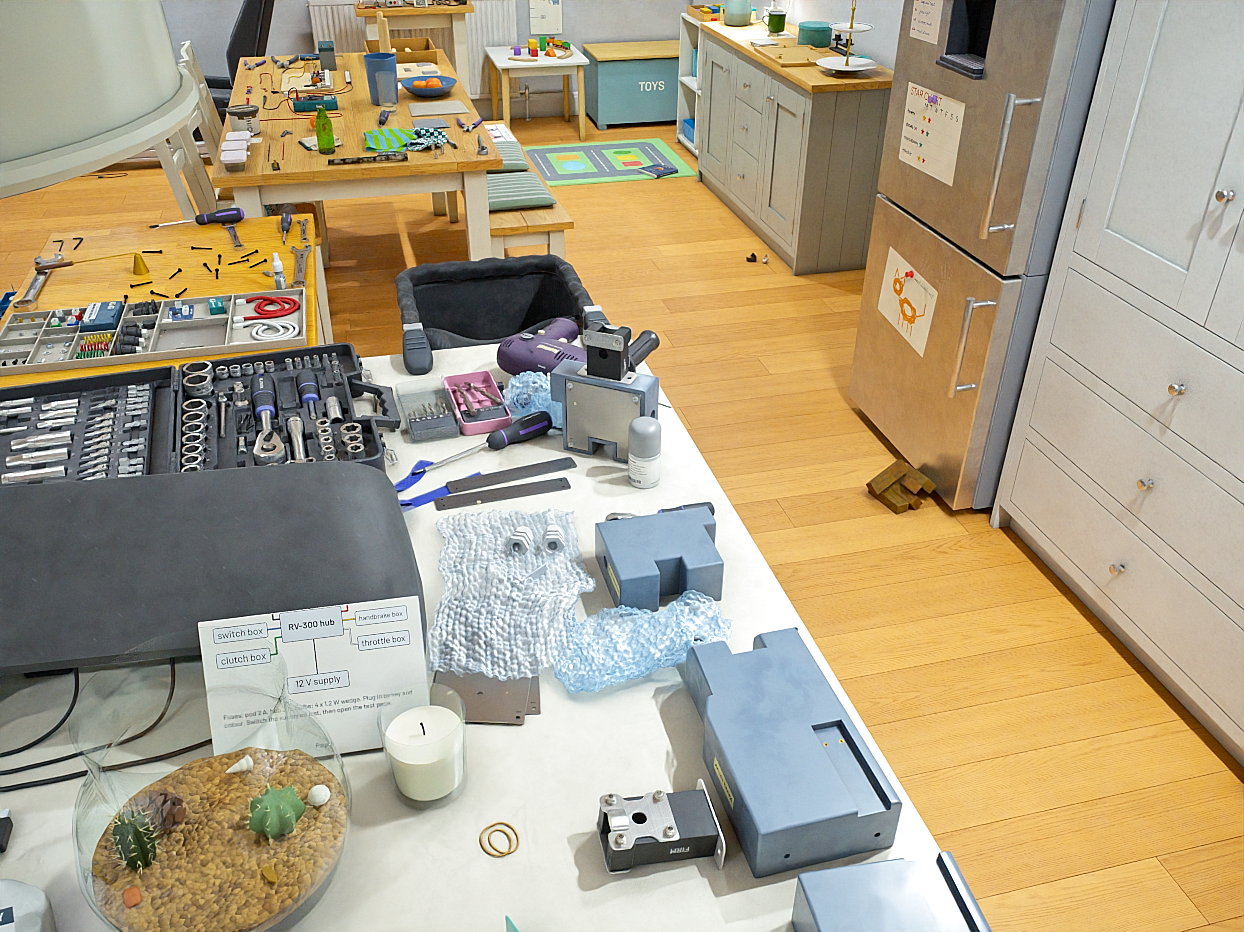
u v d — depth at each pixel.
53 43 0.202
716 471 3.188
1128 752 2.254
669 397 3.582
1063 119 2.381
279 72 4.412
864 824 0.928
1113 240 2.325
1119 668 2.472
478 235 3.547
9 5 0.194
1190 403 2.166
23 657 0.998
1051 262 2.580
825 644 2.536
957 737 2.286
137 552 1.034
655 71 6.370
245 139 3.398
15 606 1.006
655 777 1.026
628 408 1.461
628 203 5.307
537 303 2.149
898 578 2.753
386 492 1.115
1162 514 2.286
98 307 1.908
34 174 0.201
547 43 6.314
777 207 4.610
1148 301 2.245
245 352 1.818
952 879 0.860
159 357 1.787
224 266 2.151
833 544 2.878
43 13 0.200
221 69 6.155
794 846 0.917
